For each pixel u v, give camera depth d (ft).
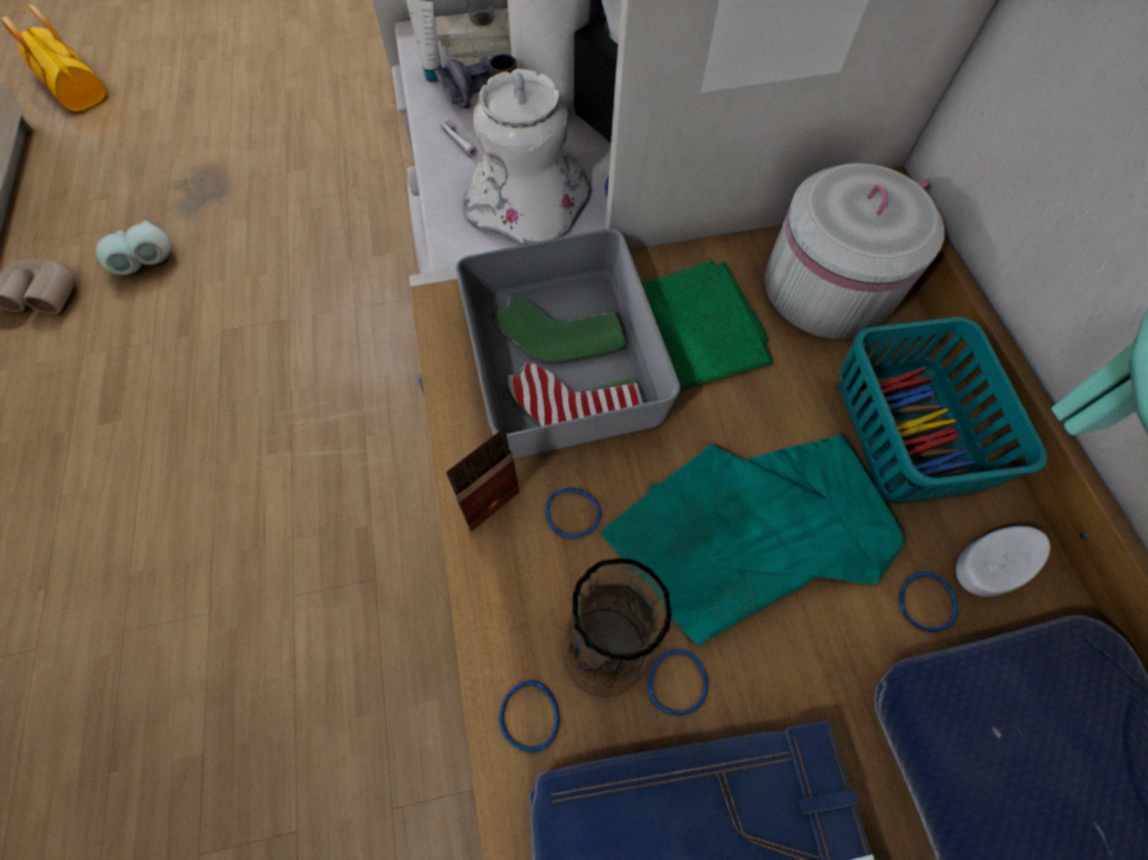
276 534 5.180
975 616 2.036
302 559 5.085
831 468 2.255
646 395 2.398
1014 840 1.614
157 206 6.838
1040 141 2.000
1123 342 1.858
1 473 5.453
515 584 2.098
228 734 4.524
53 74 7.185
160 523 5.234
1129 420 1.884
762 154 2.420
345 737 4.506
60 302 6.102
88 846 4.233
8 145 6.817
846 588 2.080
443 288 2.654
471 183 2.905
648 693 1.944
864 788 1.825
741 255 2.717
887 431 2.081
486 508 2.123
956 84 2.286
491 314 2.575
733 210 2.657
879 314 2.373
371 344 6.004
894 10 2.007
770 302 2.603
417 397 5.740
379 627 4.841
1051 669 1.804
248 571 5.046
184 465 5.466
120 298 6.284
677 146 2.304
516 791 1.832
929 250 2.169
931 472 2.175
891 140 2.492
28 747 4.503
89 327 6.131
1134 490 1.909
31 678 4.708
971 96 2.230
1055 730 1.727
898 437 2.015
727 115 2.229
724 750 1.752
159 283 6.363
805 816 1.678
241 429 5.615
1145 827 1.627
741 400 2.399
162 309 6.217
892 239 2.163
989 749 1.707
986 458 2.215
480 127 2.578
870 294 2.243
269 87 7.705
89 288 6.345
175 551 5.127
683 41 1.955
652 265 2.697
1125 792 1.661
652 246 2.746
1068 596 2.061
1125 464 1.922
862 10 1.983
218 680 4.686
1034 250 2.096
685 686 1.952
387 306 6.202
